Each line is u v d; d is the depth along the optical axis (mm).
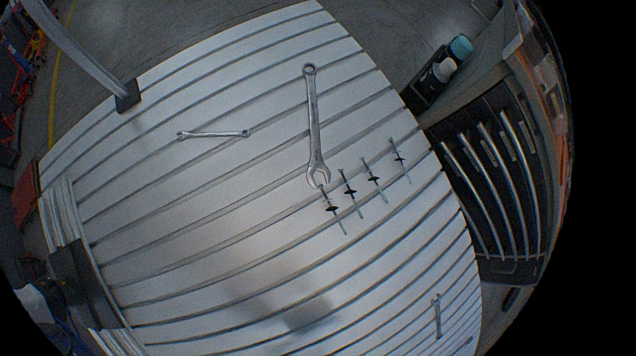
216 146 351
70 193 315
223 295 284
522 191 244
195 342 253
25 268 640
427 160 335
